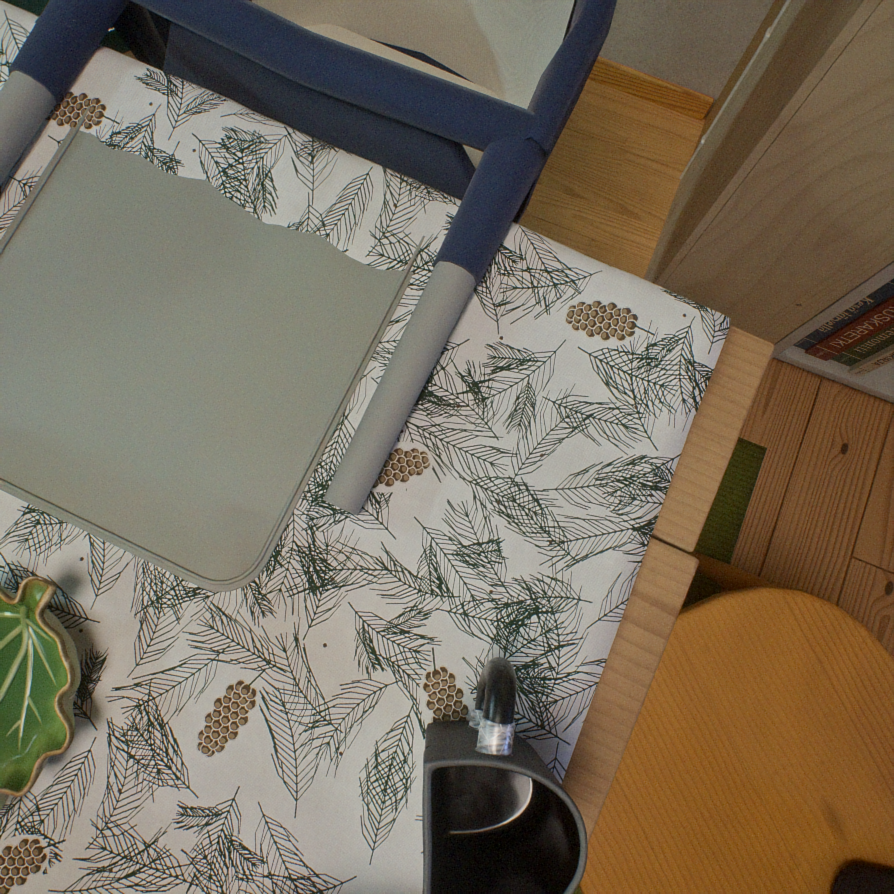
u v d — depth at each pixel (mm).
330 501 430
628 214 1313
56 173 492
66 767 424
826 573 1197
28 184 492
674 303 477
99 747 426
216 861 415
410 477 458
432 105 470
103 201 488
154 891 412
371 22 690
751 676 725
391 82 470
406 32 689
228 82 553
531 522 453
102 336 471
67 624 439
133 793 421
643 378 470
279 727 430
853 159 730
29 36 479
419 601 443
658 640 443
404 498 456
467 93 468
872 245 840
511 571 448
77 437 458
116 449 457
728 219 898
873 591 1193
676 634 730
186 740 427
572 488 458
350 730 429
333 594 444
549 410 468
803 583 1194
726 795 704
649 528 454
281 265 482
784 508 1217
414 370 444
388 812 422
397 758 427
